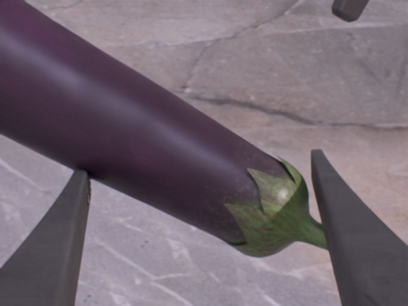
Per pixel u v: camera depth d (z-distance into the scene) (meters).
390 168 0.589
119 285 0.571
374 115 0.611
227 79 0.641
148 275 0.572
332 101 0.621
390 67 0.629
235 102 0.630
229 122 0.623
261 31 0.659
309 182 0.591
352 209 0.329
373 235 0.313
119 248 0.584
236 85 0.637
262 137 0.613
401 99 0.615
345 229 0.317
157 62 0.656
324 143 0.605
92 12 0.688
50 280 0.298
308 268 0.561
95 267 0.580
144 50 0.663
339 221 0.322
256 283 0.561
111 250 0.584
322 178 0.353
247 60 0.647
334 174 0.355
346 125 0.610
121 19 0.681
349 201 0.335
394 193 0.580
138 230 0.589
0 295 0.292
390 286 0.285
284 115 0.620
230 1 0.676
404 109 0.610
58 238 0.322
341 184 0.347
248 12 0.669
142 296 0.566
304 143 0.607
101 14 0.686
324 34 0.650
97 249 0.586
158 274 0.572
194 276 0.568
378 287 0.285
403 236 0.564
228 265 0.569
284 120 0.618
